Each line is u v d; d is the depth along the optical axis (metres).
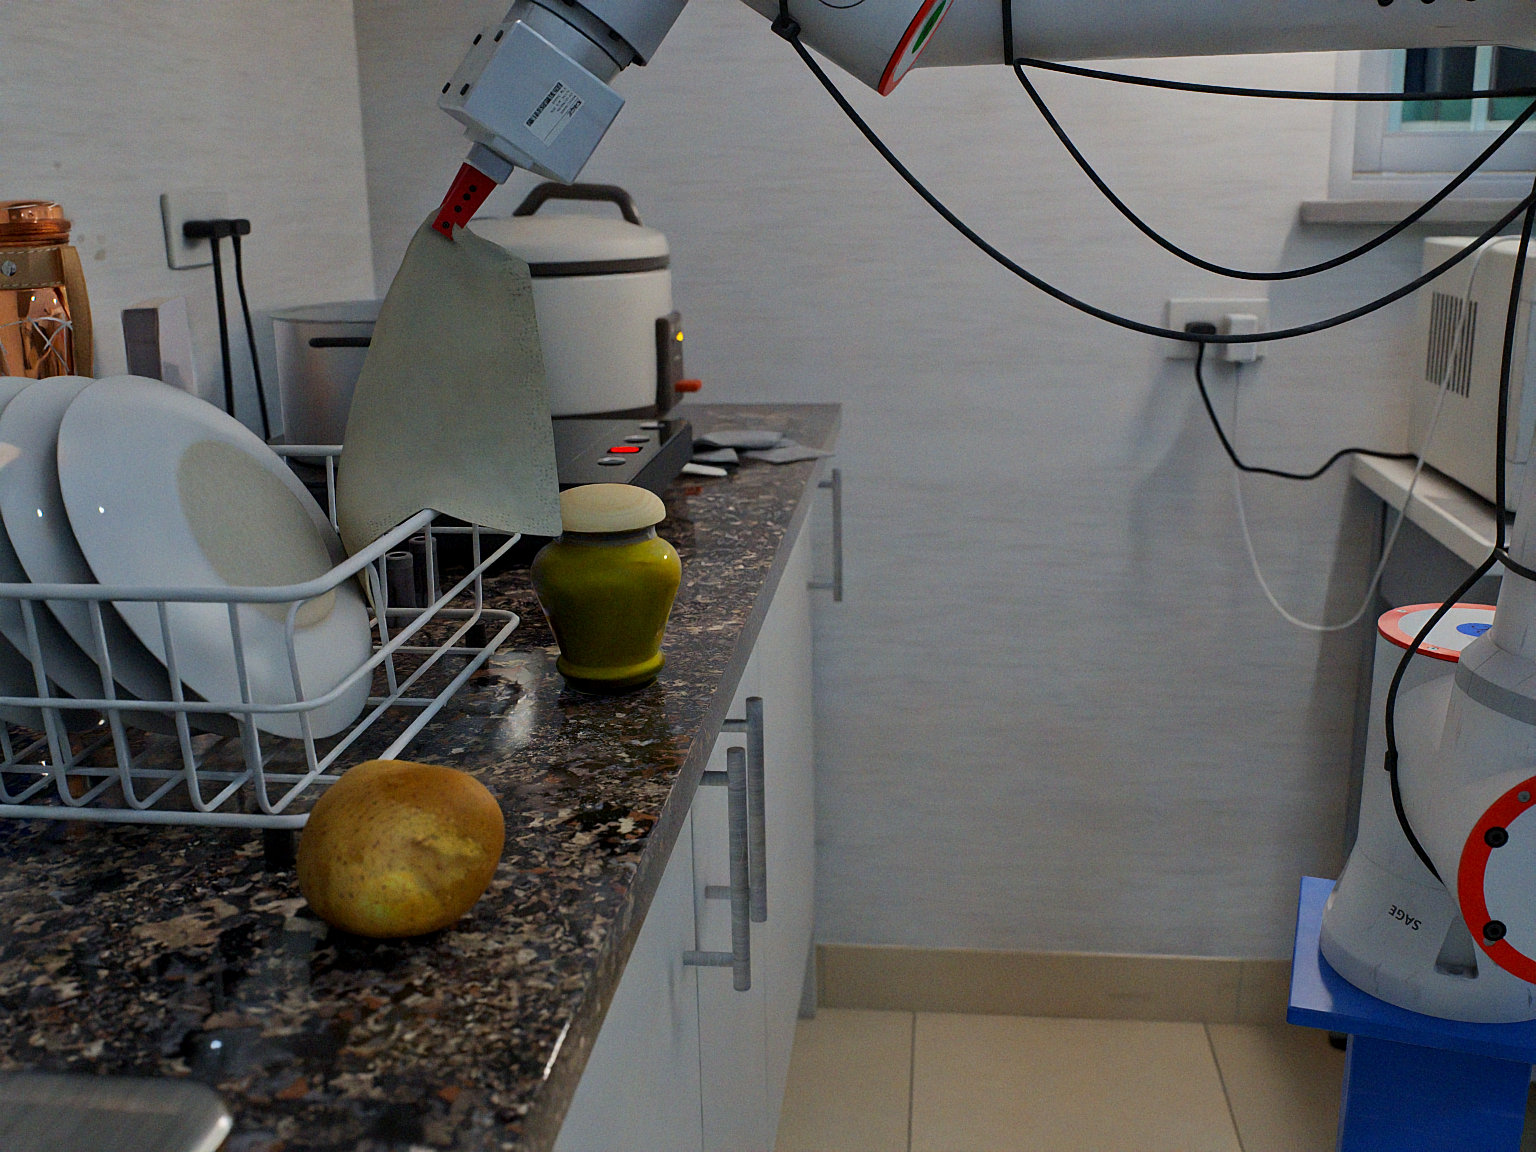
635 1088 0.817
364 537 0.725
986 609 1.919
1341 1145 0.913
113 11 1.284
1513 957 0.692
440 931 0.567
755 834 1.039
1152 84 0.772
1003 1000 2.053
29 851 0.639
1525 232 0.729
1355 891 0.887
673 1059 0.936
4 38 1.132
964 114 1.765
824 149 1.794
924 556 1.911
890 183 1.796
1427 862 0.790
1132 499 1.861
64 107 1.215
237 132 1.521
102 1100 0.457
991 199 1.787
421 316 0.746
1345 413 1.804
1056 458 1.859
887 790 2.000
